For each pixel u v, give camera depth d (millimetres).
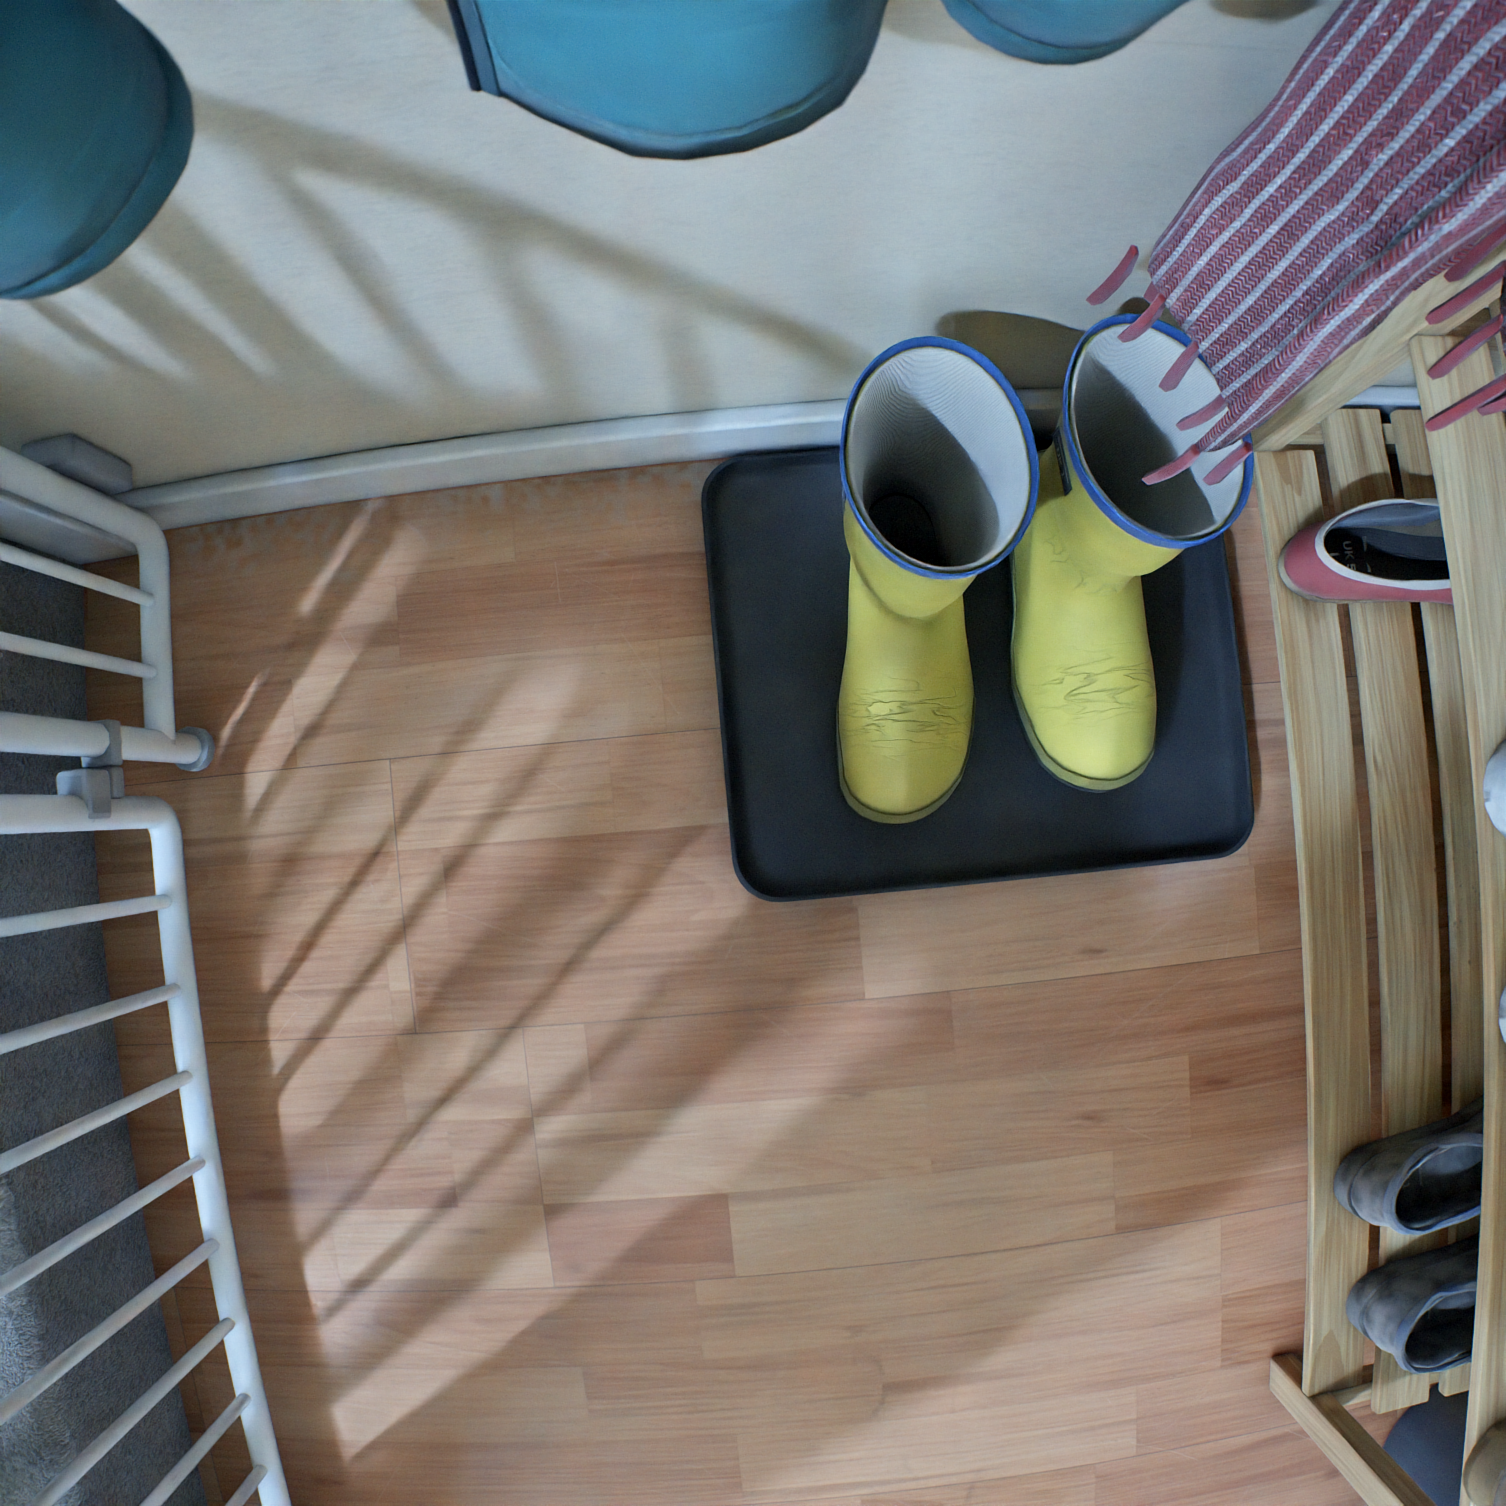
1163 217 505
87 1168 746
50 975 737
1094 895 817
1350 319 327
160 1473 751
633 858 817
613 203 468
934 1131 814
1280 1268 811
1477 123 254
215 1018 815
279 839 818
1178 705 814
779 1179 813
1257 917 816
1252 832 817
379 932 816
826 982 816
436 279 519
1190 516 620
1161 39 358
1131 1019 815
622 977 816
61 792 643
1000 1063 814
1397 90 277
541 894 817
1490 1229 515
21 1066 686
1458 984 741
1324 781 743
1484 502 521
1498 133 248
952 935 816
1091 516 591
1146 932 816
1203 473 604
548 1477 808
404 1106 814
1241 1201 812
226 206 417
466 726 819
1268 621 820
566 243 500
